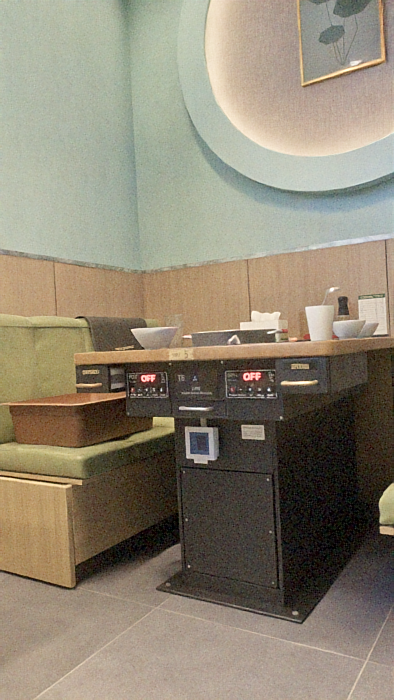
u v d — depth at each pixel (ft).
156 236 9.876
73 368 7.697
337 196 8.114
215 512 5.263
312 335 4.549
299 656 4.192
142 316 9.958
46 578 5.725
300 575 5.287
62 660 4.305
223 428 5.192
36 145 8.004
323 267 8.198
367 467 7.952
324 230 8.237
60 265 8.238
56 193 8.315
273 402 4.450
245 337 5.066
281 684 3.857
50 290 8.042
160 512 6.930
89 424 5.976
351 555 6.028
